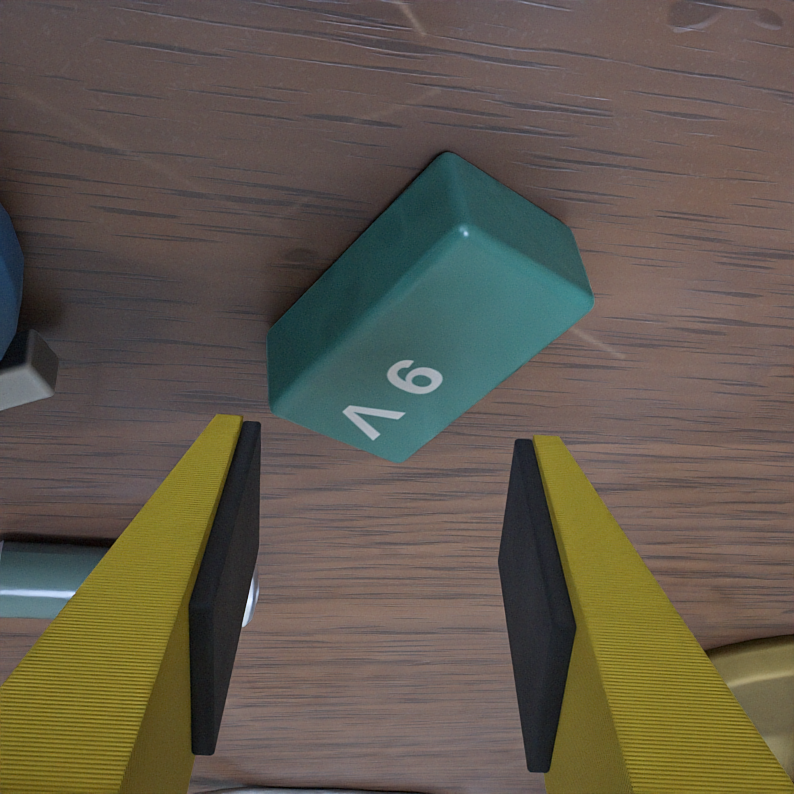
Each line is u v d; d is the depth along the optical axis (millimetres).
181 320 158
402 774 321
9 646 229
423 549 218
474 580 231
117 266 148
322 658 252
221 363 166
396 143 137
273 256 150
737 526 227
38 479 184
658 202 151
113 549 85
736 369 184
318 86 129
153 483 189
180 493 94
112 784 62
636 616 82
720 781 66
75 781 62
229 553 91
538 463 108
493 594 237
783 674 270
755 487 215
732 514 223
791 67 135
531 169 143
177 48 123
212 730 88
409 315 137
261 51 124
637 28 128
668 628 81
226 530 92
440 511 208
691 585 246
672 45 131
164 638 75
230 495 97
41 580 189
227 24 121
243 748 290
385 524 209
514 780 338
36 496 187
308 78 128
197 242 146
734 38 131
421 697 277
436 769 321
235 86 128
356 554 217
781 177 150
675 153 144
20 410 169
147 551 85
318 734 288
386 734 294
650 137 141
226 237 146
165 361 164
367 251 143
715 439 200
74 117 128
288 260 151
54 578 190
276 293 156
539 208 147
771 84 137
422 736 299
